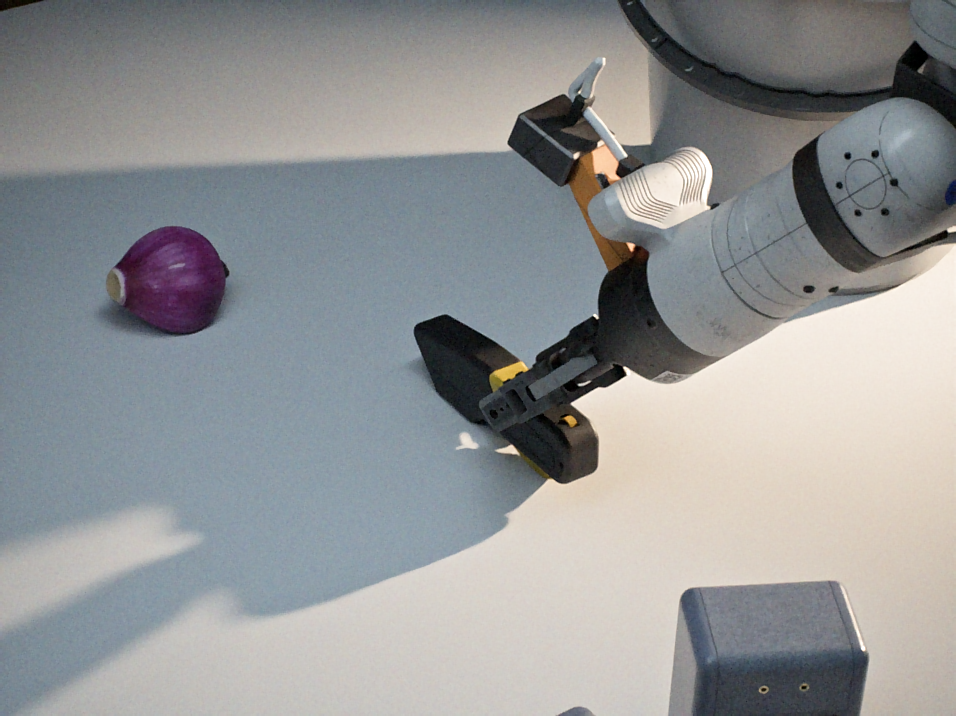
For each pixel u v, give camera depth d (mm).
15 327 1471
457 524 1317
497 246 1565
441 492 1341
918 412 1417
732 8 1405
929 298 1524
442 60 1787
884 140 1070
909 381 1445
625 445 1383
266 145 1672
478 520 1321
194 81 1750
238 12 1848
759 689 1096
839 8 1374
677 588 1275
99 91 1734
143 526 1309
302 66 1774
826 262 1130
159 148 1665
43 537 1299
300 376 1434
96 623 1240
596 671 1218
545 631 1243
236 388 1422
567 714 1054
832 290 1163
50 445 1369
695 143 1491
